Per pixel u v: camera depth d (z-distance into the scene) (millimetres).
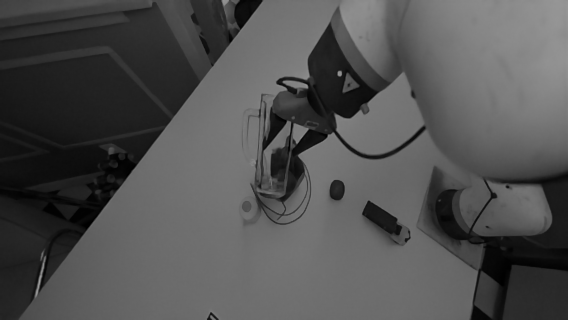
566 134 73
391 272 660
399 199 731
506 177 97
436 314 630
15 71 740
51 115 951
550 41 71
